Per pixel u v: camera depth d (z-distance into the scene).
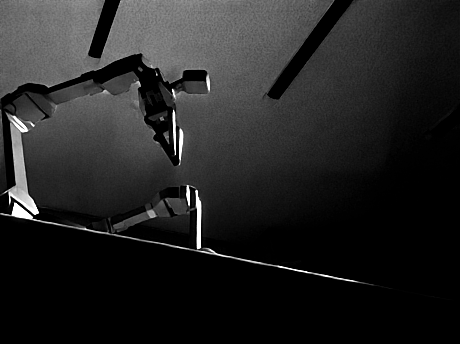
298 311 0.430
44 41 2.285
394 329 0.439
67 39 2.265
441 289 3.577
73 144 2.807
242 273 0.472
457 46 2.113
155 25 2.167
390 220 3.083
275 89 2.322
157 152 2.796
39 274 0.400
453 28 2.051
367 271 3.543
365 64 2.224
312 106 2.438
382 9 2.015
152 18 2.142
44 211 3.286
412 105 2.377
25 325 0.411
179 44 2.231
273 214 3.144
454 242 3.199
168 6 2.091
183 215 3.240
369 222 3.118
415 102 2.362
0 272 0.393
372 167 2.732
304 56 2.162
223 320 0.406
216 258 0.478
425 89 2.299
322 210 3.067
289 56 2.228
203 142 2.701
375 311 0.474
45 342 0.404
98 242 0.460
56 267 0.408
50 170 3.006
